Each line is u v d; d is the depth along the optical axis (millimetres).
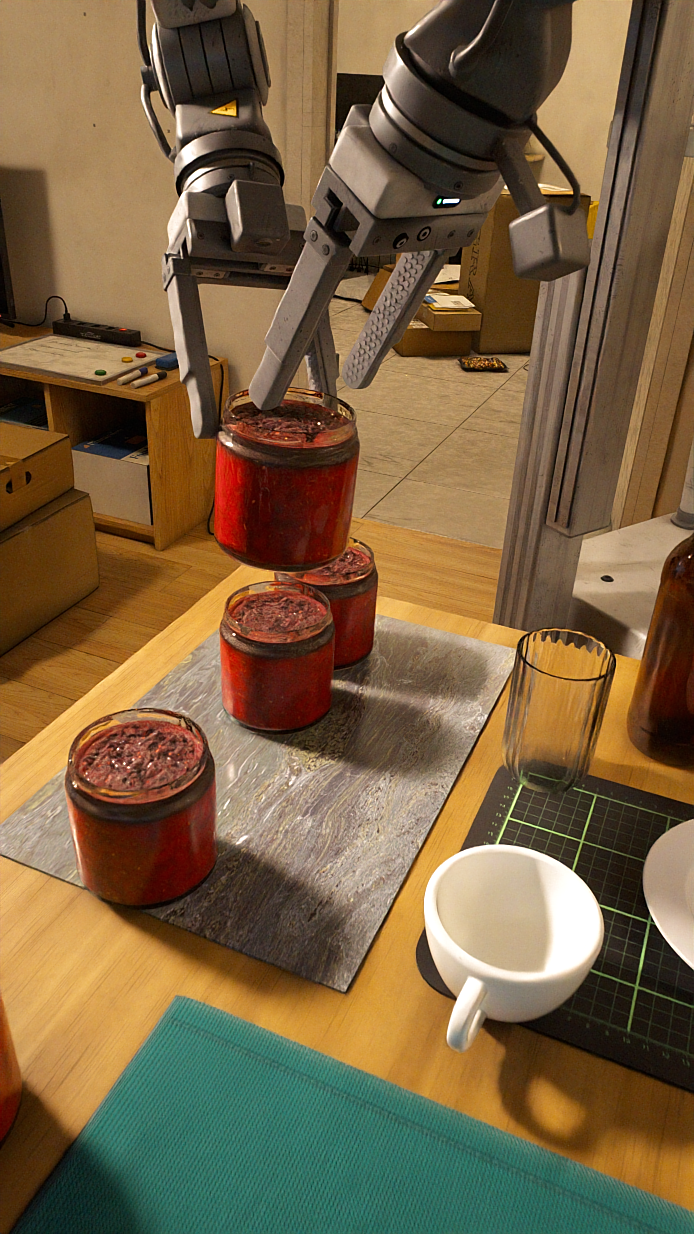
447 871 501
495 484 3126
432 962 517
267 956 516
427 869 581
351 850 590
